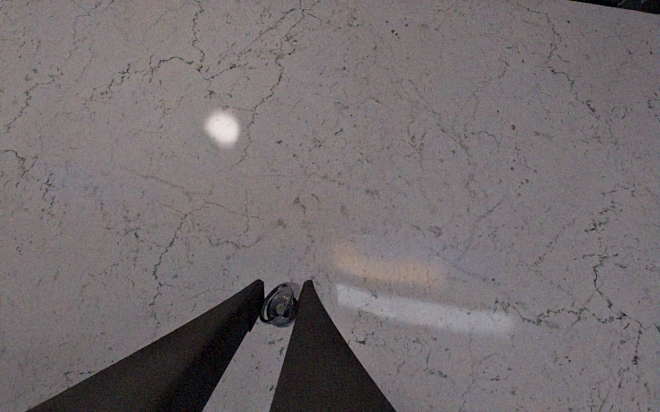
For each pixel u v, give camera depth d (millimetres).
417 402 237
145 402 51
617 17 330
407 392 239
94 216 271
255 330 249
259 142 290
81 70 308
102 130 292
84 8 327
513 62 314
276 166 284
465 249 267
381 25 325
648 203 278
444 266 263
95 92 302
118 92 302
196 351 68
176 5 329
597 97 305
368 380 57
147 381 56
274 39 319
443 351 246
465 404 237
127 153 286
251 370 242
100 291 255
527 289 259
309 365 62
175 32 320
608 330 251
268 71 310
